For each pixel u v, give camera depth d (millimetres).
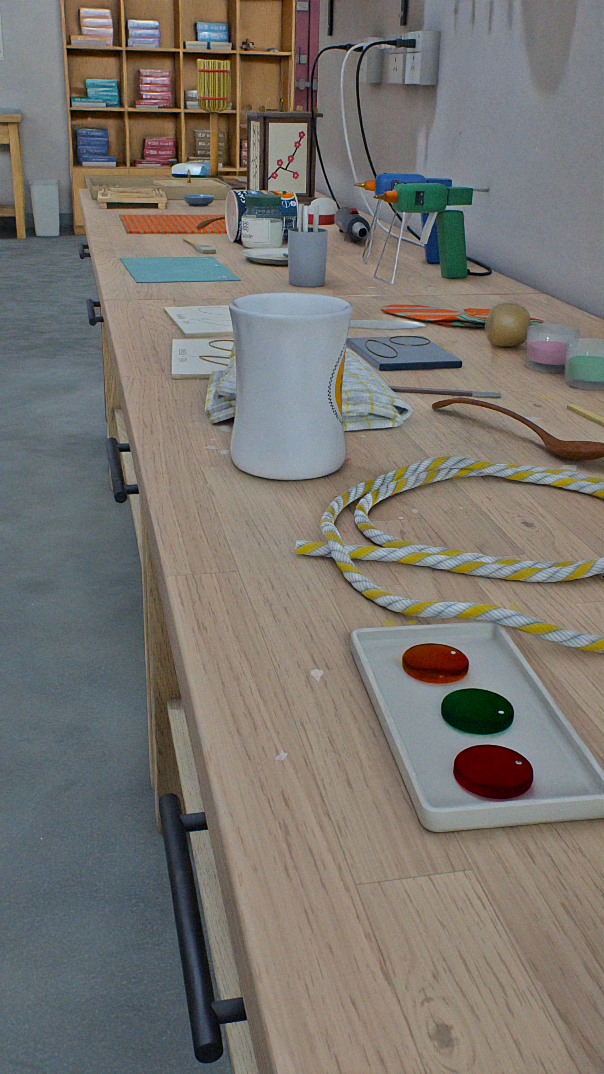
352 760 460
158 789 1610
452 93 1834
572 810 421
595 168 1361
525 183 1568
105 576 2482
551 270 1502
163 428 887
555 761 458
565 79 1426
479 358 1143
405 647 547
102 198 2322
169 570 632
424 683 514
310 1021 331
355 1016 334
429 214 1567
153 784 1736
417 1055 321
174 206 2412
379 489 741
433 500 749
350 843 409
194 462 810
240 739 472
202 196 2461
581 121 1390
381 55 2205
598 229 1363
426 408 961
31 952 1415
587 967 355
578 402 993
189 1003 455
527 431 905
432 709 493
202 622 572
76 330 4859
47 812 1683
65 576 2476
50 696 1997
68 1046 1279
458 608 557
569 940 366
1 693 2003
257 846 406
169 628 614
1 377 4077
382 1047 323
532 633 548
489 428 910
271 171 2393
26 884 1533
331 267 1677
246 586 615
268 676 522
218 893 1186
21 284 5881
